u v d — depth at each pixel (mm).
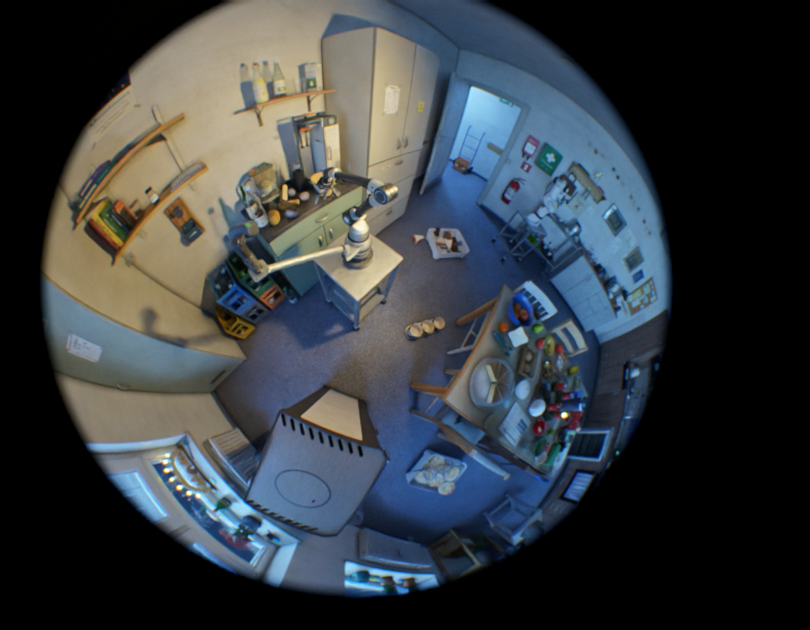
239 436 887
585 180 660
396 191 519
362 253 883
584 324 1318
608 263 773
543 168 1131
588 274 1059
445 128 1512
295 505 274
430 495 756
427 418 932
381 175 1247
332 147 889
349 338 1532
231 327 1230
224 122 506
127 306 358
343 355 1463
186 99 231
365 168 1101
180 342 671
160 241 631
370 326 1584
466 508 544
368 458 407
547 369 639
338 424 577
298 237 1086
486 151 2536
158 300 654
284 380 1339
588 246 1084
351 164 1156
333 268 984
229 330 1221
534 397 595
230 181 819
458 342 1504
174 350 614
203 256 988
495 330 823
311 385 1334
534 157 1191
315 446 424
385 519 622
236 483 469
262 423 1130
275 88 474
